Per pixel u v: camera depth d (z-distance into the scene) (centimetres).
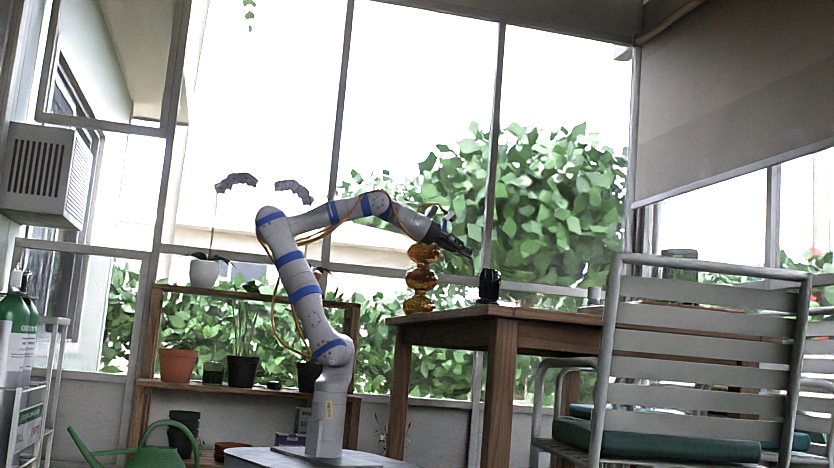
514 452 388.8
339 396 223.8
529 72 414.0
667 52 394.3
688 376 182.8
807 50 293.9
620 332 180.1
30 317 266.2
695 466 184.3
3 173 323.2
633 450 184.1
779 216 312.0
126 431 349.6
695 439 187.2
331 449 221.3
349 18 393.8
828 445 238.4
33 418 270.7
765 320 184.9
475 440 383.3
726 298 183.4
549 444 204.5
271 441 364.5
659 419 182.2
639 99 424.2
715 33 355.2
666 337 181.7
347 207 243.7
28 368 265.9
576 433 197.5
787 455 184.5
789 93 301.1
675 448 185.5
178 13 375.7
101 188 582.4
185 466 309.6
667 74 391.7
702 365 183.2
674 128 379.3
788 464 184.6
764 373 185.4
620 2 428.4
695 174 357.3
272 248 235.7
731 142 333.6
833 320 277.9
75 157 337.6
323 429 221.6
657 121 395.6
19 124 326.7
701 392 183.4
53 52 362.9
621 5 428.3
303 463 212.9
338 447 222.8
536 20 415.9
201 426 358.6
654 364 181.5
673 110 381.9
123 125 364.3
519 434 390.4
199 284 345.5
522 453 389.6
